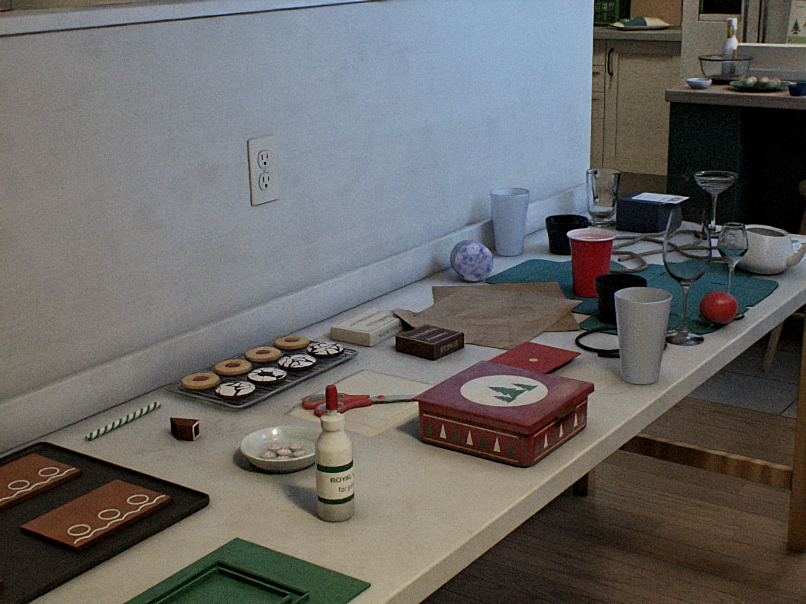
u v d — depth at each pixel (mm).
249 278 2135
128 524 1492
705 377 2032
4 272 1711
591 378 1955
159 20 1876
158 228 1939
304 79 2175
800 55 4306
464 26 2572
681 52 6222
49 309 1786
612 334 2163
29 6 10198
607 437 1740
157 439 1757
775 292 2388
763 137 4311
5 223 1700
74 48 1752
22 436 1745
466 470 1632
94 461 1672
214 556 1414
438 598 2780
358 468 1646
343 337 2152
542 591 2799
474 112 2655
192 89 1954
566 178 3054
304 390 1932
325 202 2277
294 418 1821
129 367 1895
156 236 1938
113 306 1886
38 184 1736
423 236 2565
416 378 1973
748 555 2939
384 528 1479
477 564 2925
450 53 2544
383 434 1756
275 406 1870
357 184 2350
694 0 6115
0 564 1408
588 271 2348
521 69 2792
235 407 1839
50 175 1751
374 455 1686
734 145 4124
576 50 2995
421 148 2509
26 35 1682
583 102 3067
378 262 2401
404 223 2500
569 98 3003
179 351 1980
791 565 2889
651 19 6625
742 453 3505
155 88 1890
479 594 2793
